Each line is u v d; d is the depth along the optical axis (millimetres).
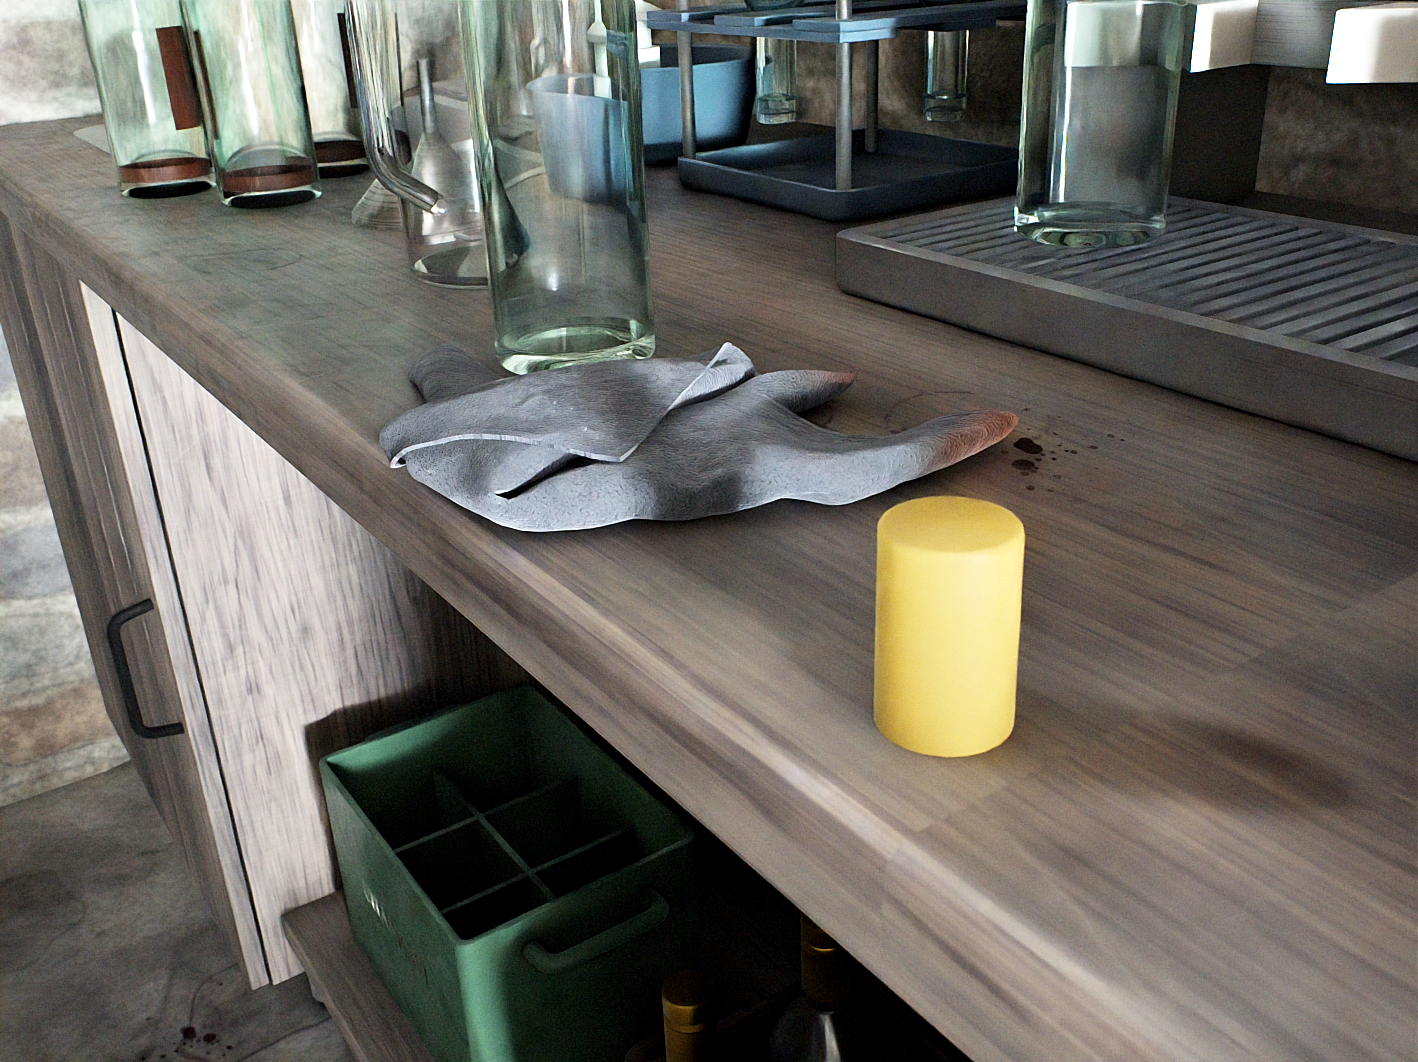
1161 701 339
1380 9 560
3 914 1576
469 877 1187
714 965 1205
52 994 1453
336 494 566
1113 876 279
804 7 930
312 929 1268
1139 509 445
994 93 1092
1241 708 334
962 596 302
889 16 824
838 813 306
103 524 1277
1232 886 275
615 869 1154
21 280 1289
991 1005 272
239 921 1270
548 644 416
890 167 1025
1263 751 317
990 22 864
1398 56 565
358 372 615
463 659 1318
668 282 745
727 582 408
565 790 1218
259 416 639
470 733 1258
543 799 1207
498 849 1145
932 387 566
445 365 567
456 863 1173
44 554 1691
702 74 1067
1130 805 300
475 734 1262
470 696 1337
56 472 1492
